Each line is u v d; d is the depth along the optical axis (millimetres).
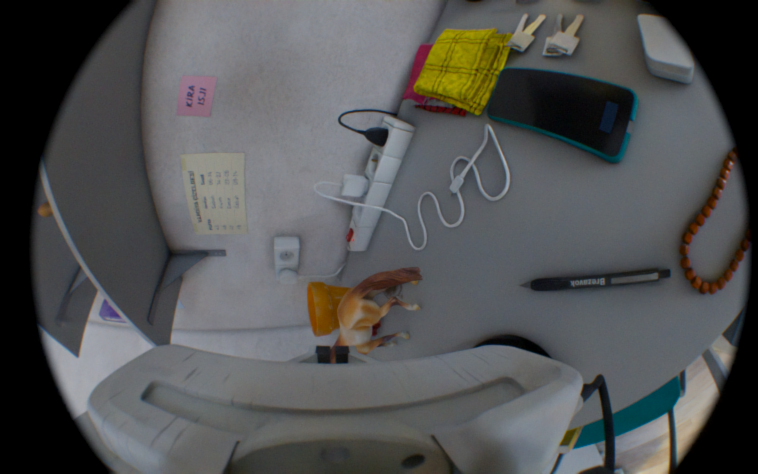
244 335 699
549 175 151
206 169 298
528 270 175
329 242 578
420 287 325
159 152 216
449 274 271
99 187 92
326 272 662
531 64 135
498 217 205
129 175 163
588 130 103
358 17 213
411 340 344
